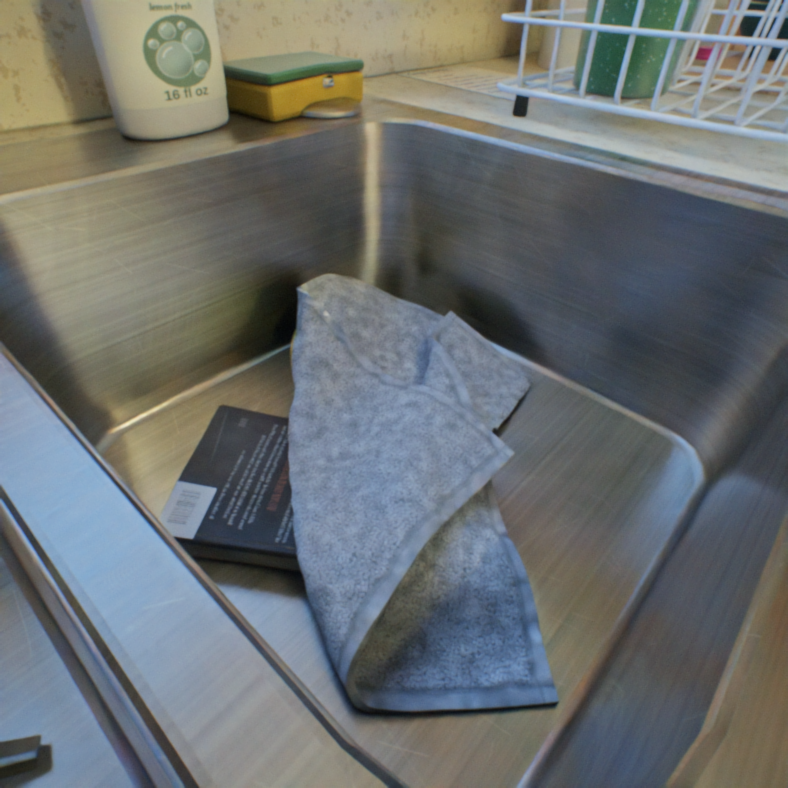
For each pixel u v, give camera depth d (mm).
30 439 147
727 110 533
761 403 331
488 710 253
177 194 355
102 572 117
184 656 103
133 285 358
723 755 93
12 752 226
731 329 349
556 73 548
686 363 379
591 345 425
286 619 285
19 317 309
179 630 107
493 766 236
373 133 455
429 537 274
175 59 354
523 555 320
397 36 611
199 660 103
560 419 417
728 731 96
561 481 367
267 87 407
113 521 127
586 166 371
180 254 374
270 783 88
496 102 529
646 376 403
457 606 275
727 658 110
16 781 228
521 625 278
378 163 471
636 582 308
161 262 366
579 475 372
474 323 498
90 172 320
